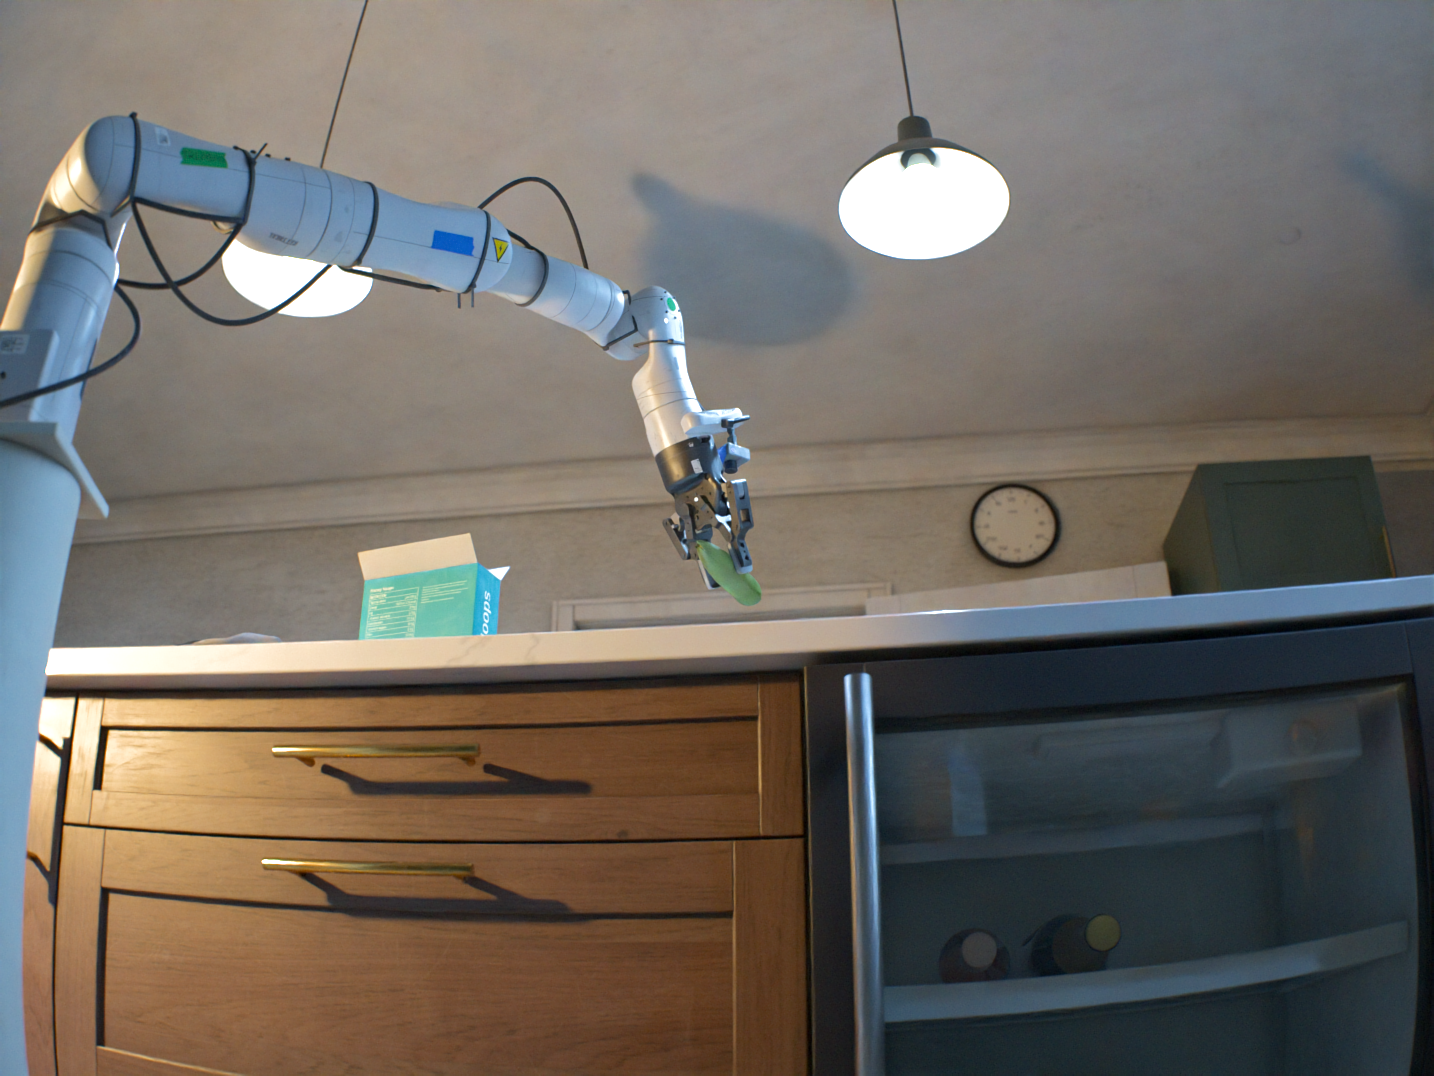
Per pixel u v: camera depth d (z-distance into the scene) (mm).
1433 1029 805
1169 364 3726
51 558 807
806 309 3512
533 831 1051
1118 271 3308
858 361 3753
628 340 1516
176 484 4454
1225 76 2586
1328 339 3550
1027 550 4040
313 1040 1000
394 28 2518
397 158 2912
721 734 1073
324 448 4224
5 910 694
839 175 2992
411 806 1075
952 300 3460
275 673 1109
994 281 3374
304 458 4287
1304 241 3122
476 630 1581
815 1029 910
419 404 3970
